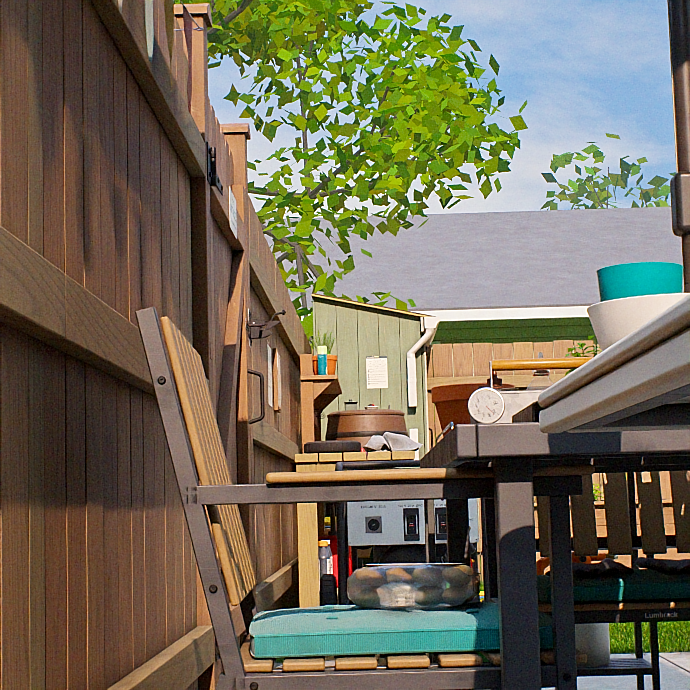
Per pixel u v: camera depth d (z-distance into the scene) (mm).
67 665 2065
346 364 9747
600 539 3171
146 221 2919
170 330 1895
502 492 1769
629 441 1722
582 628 3363
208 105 4134
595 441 1723
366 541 5035
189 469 1836
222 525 1908
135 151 2808
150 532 2854
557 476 1841
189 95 3112
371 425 9029
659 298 1287
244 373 4707
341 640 1878
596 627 3368
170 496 3148
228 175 4675
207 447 2027
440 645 1881
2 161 1771
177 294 3362
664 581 2734
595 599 2723
